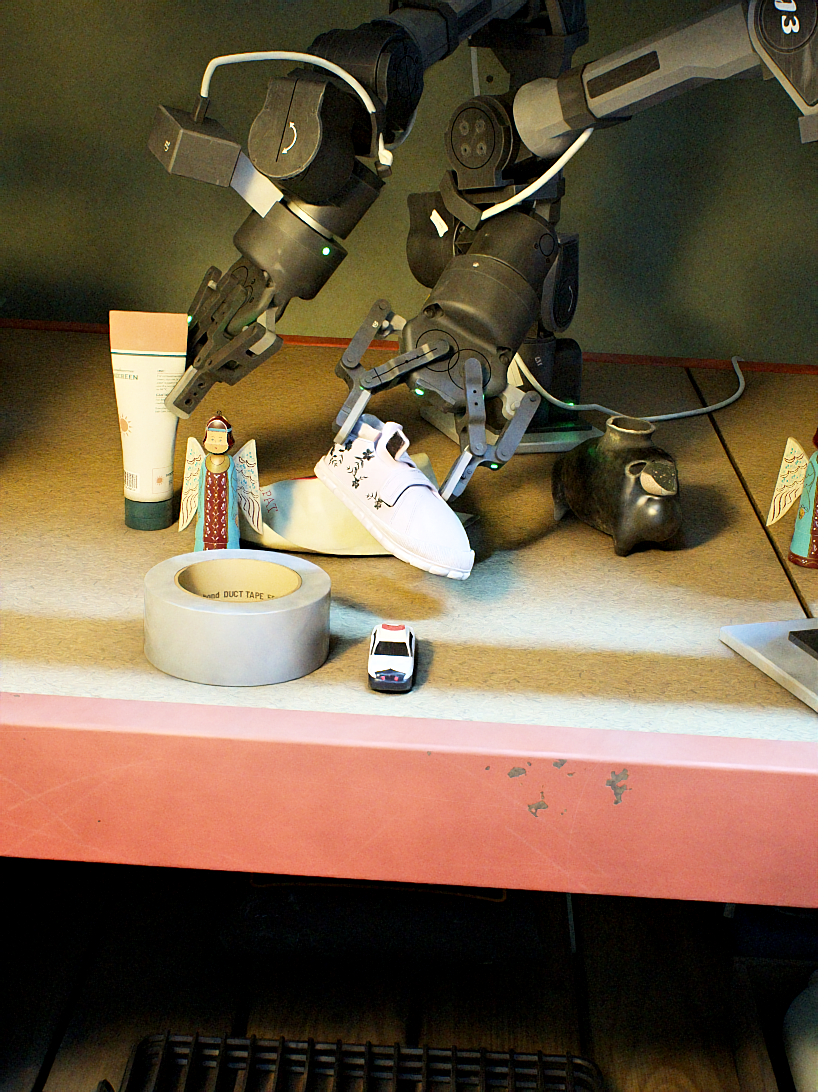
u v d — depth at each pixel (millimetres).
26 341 1907
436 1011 1626
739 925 1720
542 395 1606
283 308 1267
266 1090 1502
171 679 1065
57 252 2031
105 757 1000
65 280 2042
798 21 1027
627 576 1284
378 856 1014
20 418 1609
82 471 1462
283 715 1019
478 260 1227
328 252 1262
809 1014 1480
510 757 990
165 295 2043
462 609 1203
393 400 1743
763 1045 1484
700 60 1102
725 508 1455
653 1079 1544
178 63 1955
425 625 1171
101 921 1763
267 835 1012
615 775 991
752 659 1132
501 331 1217
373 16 1930
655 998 1665
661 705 1065
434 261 1296
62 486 1421
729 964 1729
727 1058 1579
